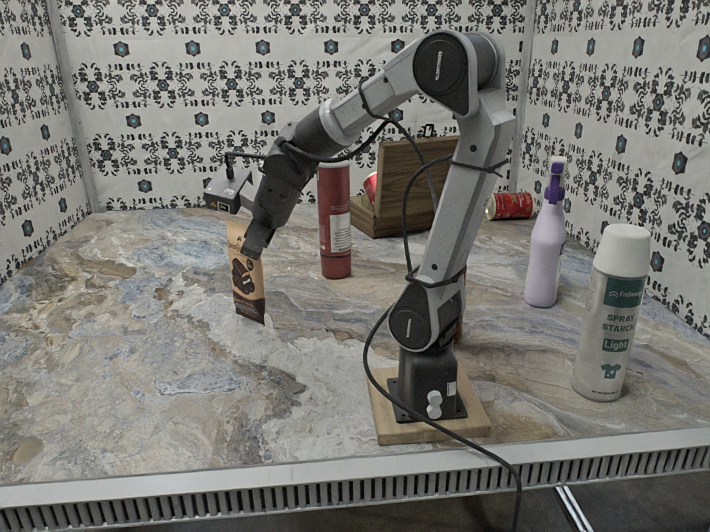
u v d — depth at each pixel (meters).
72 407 0.690
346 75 1.449
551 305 0.944
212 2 1.341
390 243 1.257
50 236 1.266
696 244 0.864
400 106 1.497
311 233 1.327
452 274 0.581
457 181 0.527
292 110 1.471
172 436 0.639
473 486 0.607
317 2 1.368
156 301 0.978
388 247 1.233
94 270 1.115
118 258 1.177
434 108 1.514
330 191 0.989
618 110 1.068
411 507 1.548
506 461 0.595
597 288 0.650
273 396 0.712
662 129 0.935
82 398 0.708
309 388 0.728
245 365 0.781
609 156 1.109
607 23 1.086
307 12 1.375
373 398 0.678
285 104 1.463
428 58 0.480
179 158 1.488
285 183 0.654
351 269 1.113
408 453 0.615
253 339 0.850
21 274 1.097
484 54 0.490
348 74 1.448
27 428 0.652
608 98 1.103
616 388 0.689
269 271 1.105
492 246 1.236
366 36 1.416
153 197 1.521
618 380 0.684
